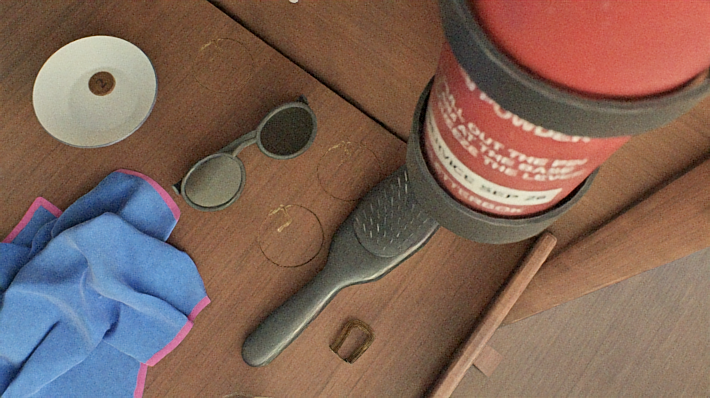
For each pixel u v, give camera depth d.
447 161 0.279
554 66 0.171
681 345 1.353
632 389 1.327
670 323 1.366
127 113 0.552
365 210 0.517
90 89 0.556
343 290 0.518
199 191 0.520
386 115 0.542
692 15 0.138
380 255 0.507
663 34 0.146
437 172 0.303
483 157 0.247
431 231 0.517
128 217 0.517
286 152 0.533
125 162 0.548
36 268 0.490
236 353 0.503
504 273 0.524
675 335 1.359
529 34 0.166
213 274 0.521
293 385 0.497
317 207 0.538
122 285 0.483
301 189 0.543
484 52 0.179
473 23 0.180
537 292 0.628
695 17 0.139
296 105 0.533
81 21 0.586
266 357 0.486
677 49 0.152
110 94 0.557
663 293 1.385
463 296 0.518
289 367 0.501
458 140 0.254
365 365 0.502
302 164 0.549
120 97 0.556
